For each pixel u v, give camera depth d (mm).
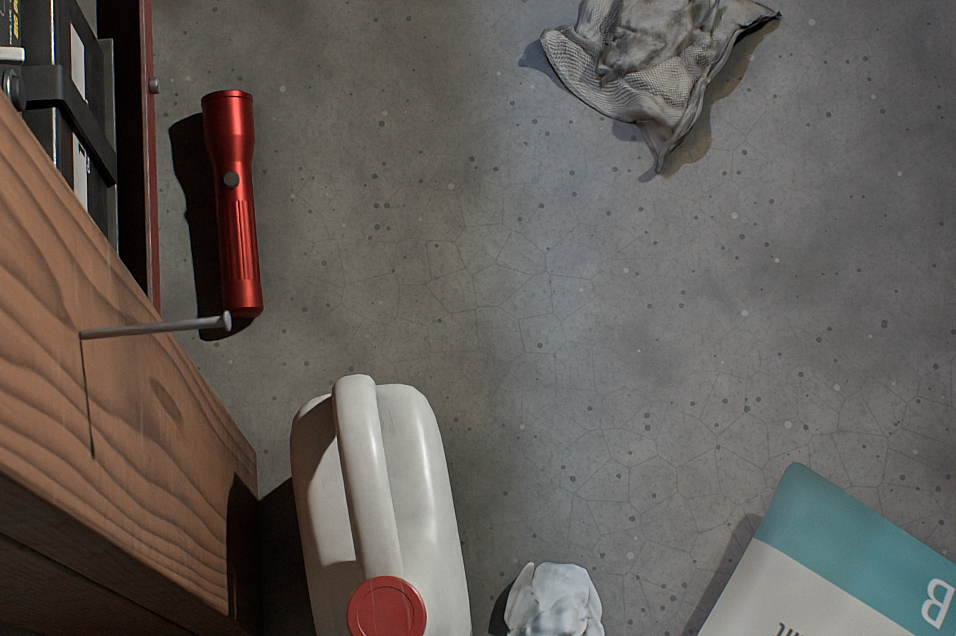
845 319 1501
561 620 1427
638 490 1474
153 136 1422
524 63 1550
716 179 1527
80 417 815
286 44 1556
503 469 1479
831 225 1517
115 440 893
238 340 1503
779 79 1544
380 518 1197
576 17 1558
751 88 1543
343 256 1517
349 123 1541
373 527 1197
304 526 1265
